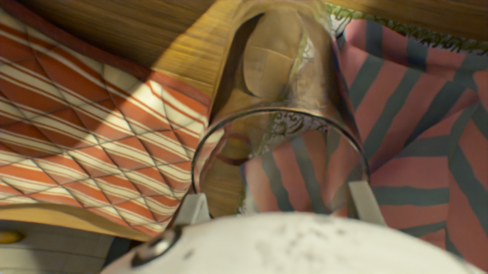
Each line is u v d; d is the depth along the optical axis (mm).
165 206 262
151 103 195
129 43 198
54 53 183
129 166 233
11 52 180
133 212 269
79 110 200
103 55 189
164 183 243
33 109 199
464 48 186
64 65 184
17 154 227
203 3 178
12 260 1351
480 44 185
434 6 173
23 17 178
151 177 240
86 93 191
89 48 187
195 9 181
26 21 179
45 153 225
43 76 187
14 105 197
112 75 190
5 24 177
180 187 244
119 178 243
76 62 186
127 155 225
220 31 188
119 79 191
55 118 204
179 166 228
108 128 207
